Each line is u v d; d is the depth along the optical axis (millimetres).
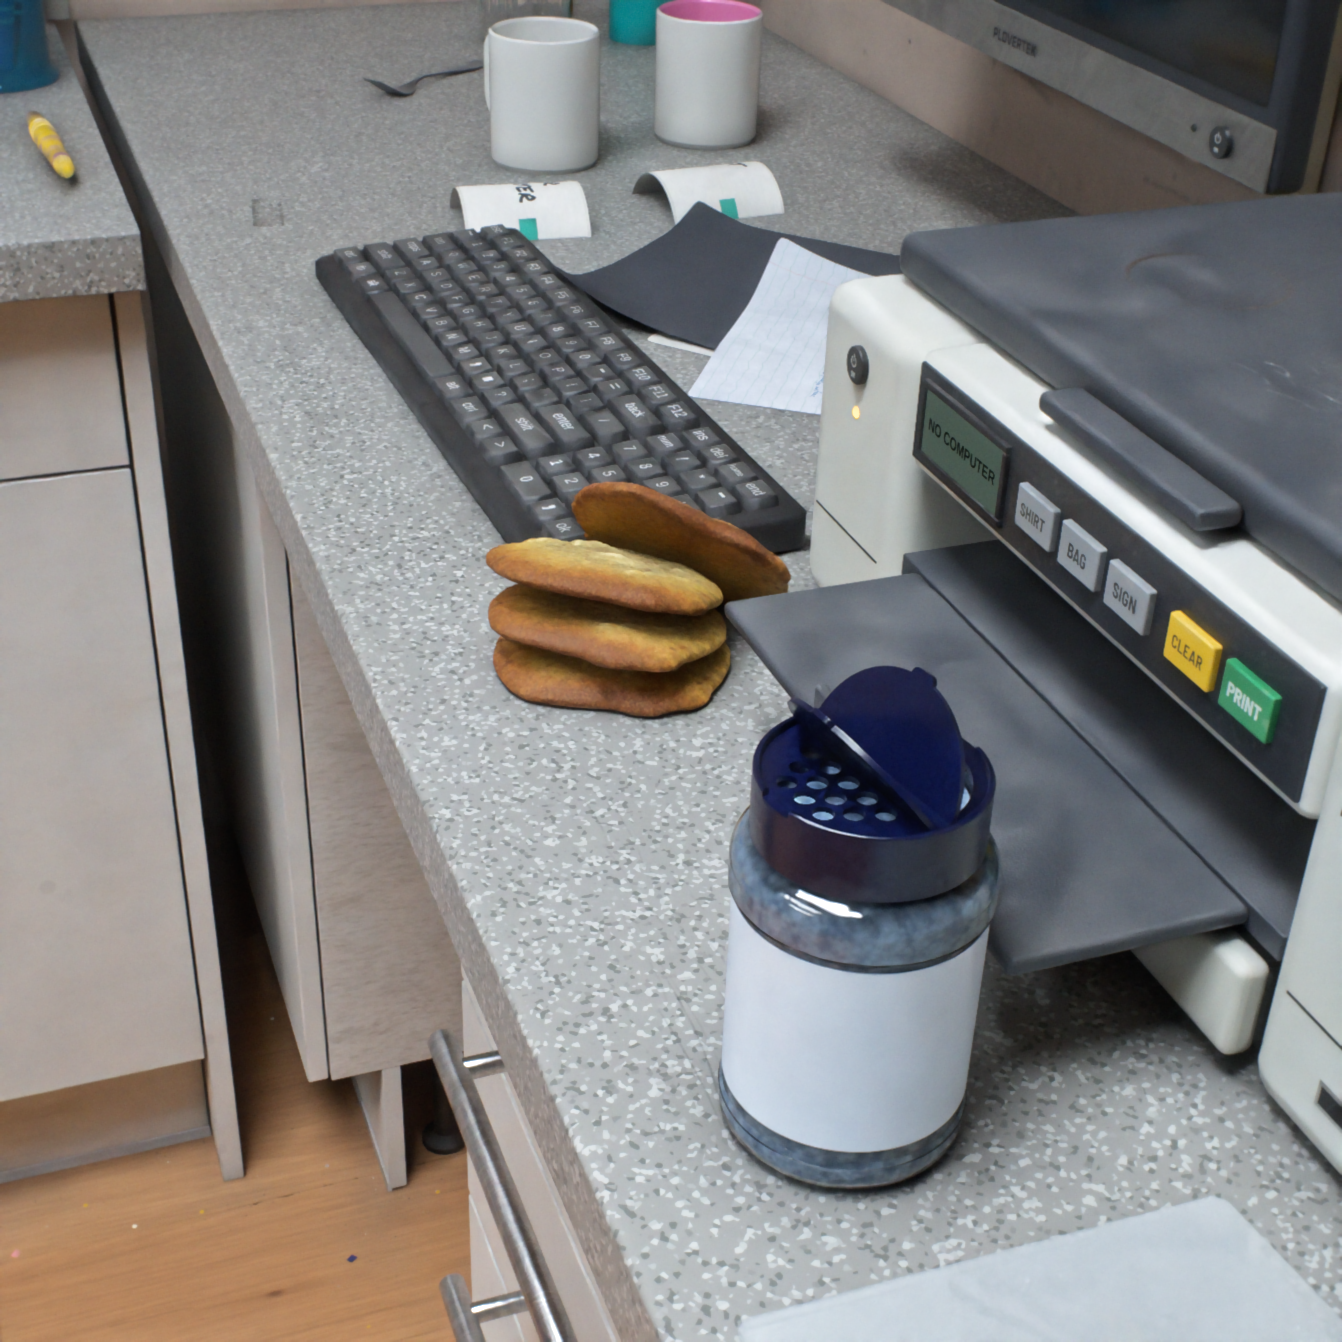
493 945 663
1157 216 816
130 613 1461
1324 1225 564
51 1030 1628
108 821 1546
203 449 1678
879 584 766
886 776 503
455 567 895
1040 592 764
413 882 1607
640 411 994
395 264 1181
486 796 738
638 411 994
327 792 1532
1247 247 785
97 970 1614
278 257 1247
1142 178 1300
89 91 1819
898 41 1595
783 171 1439
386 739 788
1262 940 594
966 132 1513
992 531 712
